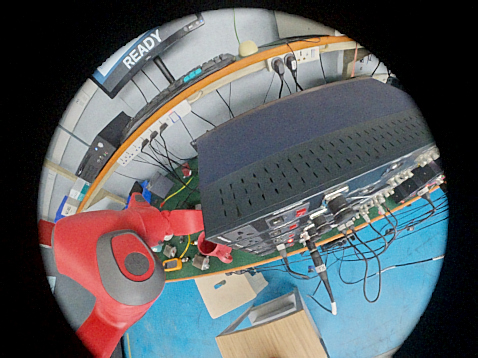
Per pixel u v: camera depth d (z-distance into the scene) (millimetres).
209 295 658
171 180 772
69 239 83
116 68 207
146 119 268
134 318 133
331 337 630
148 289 121
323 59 379
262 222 135
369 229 806
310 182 118
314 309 764
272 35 297
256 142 167
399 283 567
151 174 842
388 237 717
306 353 313
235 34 286
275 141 155
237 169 159
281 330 382
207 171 179
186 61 344
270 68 233
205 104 544
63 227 82
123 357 1087
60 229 78
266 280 981
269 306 771
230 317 949
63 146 375
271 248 358
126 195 930
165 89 279
